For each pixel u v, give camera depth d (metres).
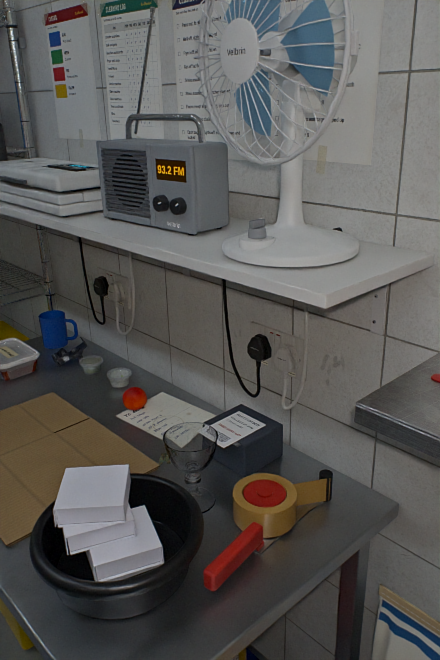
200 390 1.403
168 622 0.802
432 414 0.683
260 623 0.803
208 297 1.279
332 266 0.773
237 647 0.779
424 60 0.785
